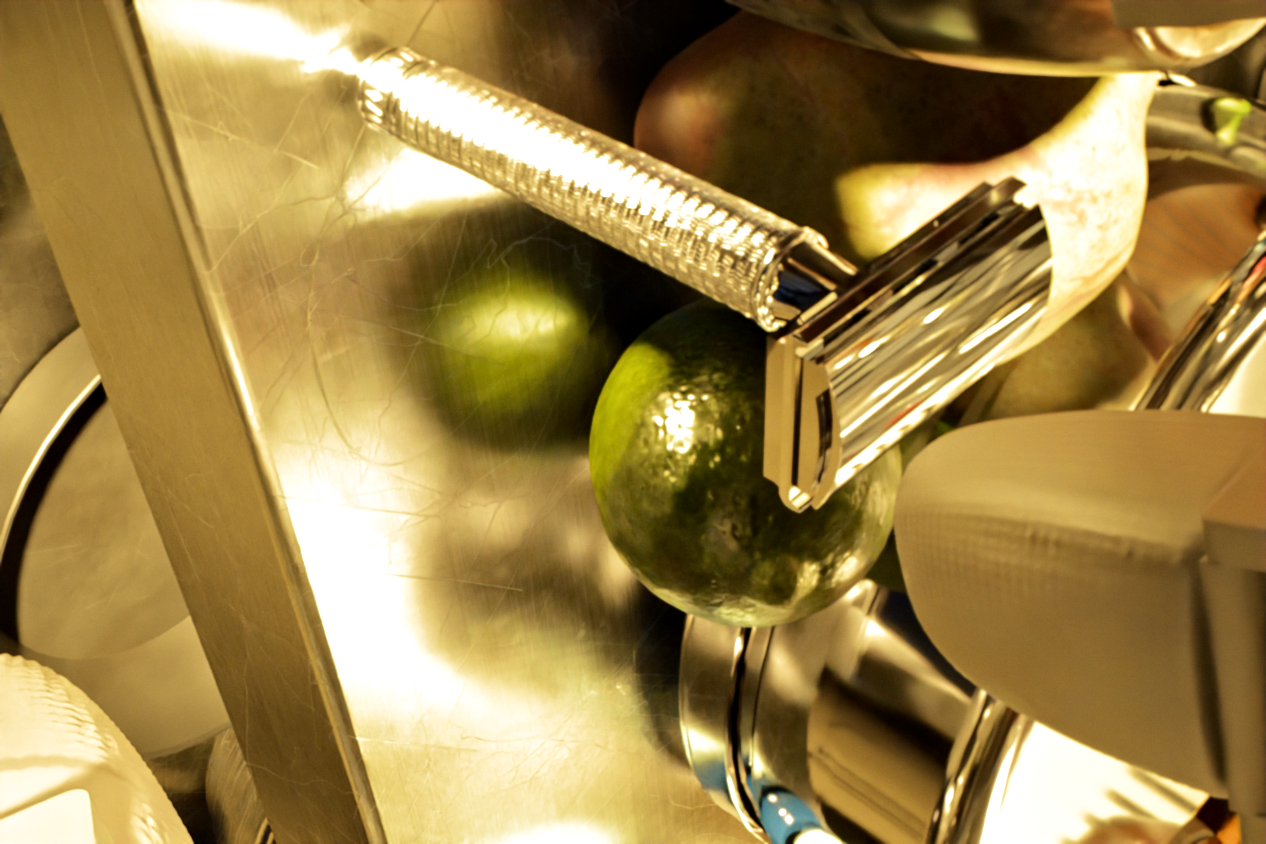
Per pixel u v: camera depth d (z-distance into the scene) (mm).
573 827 422
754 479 302
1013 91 267
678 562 314
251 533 313
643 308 334
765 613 318
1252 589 111
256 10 242
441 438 317
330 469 303
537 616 366
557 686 385
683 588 318
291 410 289
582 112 295
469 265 298
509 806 398
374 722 349
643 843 450
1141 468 119
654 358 316
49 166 276
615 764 419
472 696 366
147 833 79
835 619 354
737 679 386
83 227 282
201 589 352
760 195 284
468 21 268
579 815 421
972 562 130
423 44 264
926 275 202
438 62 254
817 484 208
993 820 356
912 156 272
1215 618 113
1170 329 314
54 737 84
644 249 229
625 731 414
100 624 780
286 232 268
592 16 284
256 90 250
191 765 879
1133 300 319
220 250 262
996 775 345
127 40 233
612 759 417
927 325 202
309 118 259
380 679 343
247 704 377
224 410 287
